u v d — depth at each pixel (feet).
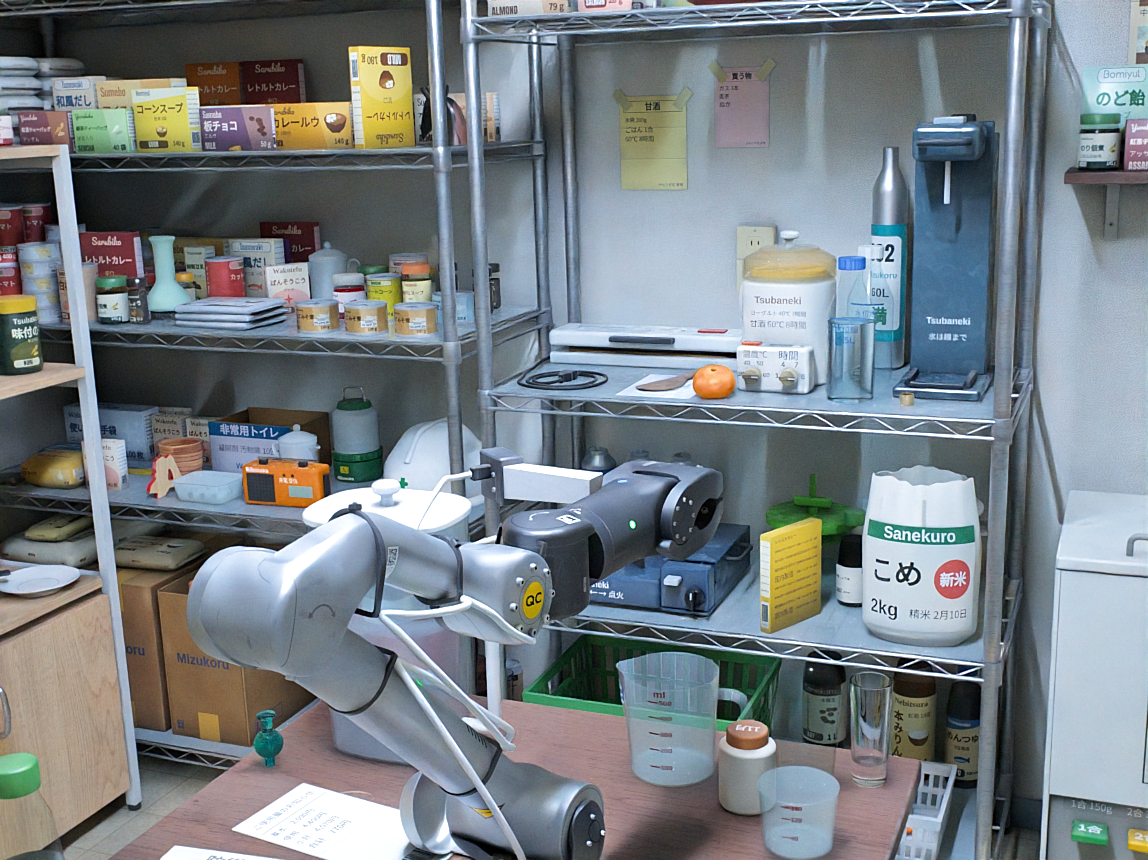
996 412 6.588
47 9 8.916
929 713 8.165
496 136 8.529
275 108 8.181
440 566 2.957
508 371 9.115
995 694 6.915
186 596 8.883
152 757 9.757
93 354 10.382
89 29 9.731
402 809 3.959
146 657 9.135
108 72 9.754
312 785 4.466
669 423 8.773
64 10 8.031
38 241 8.970
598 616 9.282
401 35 8.852
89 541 9.424
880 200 7.648
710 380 7.144
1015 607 7.637
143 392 10.287
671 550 3.732
